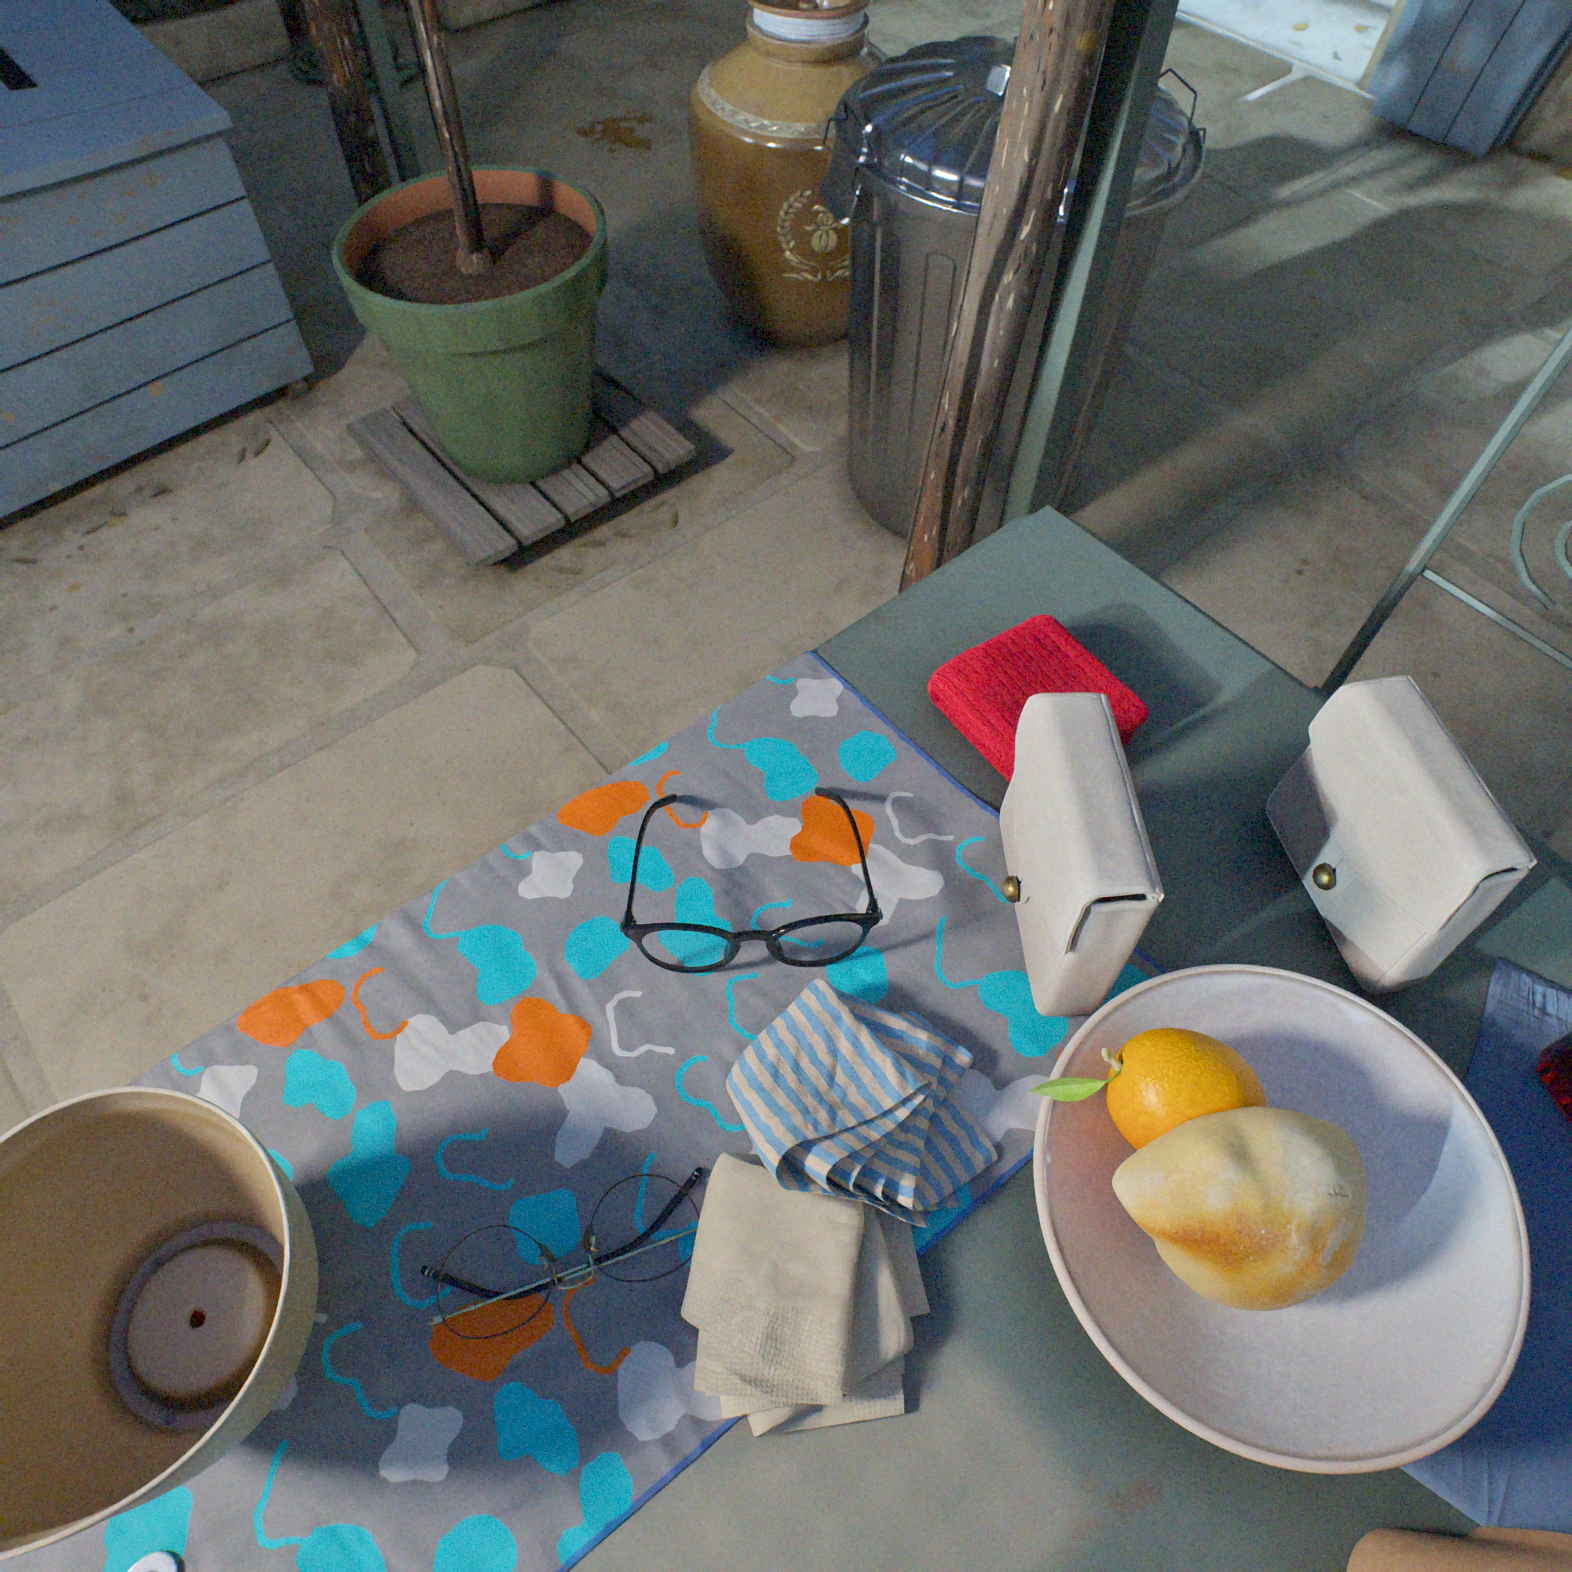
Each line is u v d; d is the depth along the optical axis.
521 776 1.554
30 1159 0.446
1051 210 0.989
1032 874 0.534
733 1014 0.577
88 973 1.383
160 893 1.448
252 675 1.656
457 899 0.615
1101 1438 0.469
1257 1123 0.454
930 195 1.312
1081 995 0.543
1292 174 2.513
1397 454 1.951
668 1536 0.449
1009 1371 0.485
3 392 1.657
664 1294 0.502
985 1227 0.519
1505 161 2.551
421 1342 0.490
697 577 1.774
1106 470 1.918
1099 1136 0.519
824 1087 0.527
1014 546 0.773
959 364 1.146
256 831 1.502
